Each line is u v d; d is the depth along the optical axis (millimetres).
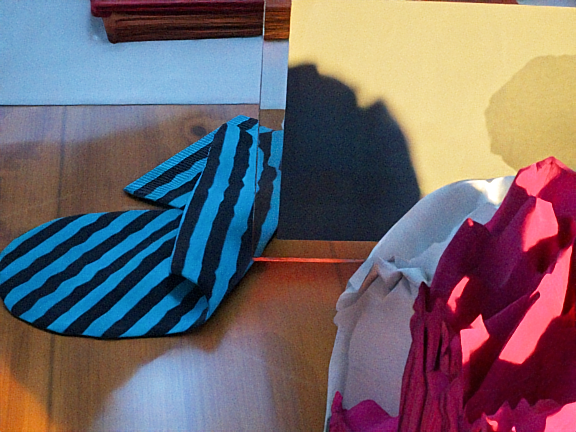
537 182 325
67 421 459
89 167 607
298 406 473
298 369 491
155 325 505
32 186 590
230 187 574
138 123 645
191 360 492
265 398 476
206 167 593
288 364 493
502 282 316
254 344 502
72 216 567
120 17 716
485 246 322
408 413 343
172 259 524
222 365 490
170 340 501
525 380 301
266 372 488
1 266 533
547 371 304
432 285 329
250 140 611
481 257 323
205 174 586
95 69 692
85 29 734
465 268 322
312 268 548
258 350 499
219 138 614
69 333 499
